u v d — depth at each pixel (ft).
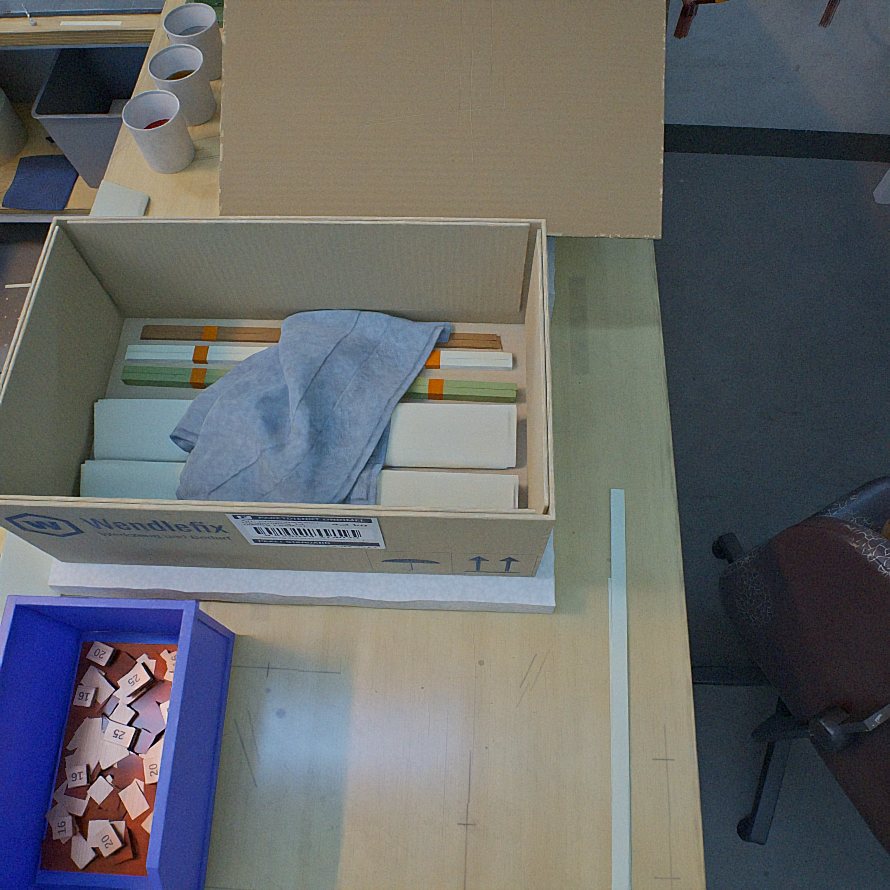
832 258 6.263
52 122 5.162
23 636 1.914
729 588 2.881
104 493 2.235
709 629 4.976
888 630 2.173
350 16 2.135
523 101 2.137
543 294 1.997
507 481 2.193
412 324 2.478
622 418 2.532
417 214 2.164
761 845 4.420
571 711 2.139
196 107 3.068
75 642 2.184
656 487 2.425
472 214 2.160
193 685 1.900
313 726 2.132
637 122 2.132
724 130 6.525
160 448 2.324
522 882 1.956
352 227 2.113
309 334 2.364
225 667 2.153
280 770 2.083
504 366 2.447
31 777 1.940
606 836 2.000
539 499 1.854
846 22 5.497
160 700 2.080
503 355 2.465
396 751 2.101
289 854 1.992
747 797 4.536
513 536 1.840
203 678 1.975
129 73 5.854
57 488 2.151
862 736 2.474
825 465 5.463
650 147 2.136
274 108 2.156
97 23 4.213
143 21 4.211
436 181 2.157
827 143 6.578
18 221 5.935
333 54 2.143
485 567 2.106
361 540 1.897
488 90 2.138
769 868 4.365
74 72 5.587
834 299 6.085
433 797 2.049
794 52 5.768
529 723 2.127
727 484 5.412
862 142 6.537
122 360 2.509
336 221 2.099
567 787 2.054
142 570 2.214
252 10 2.141
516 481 2.205
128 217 2.119
